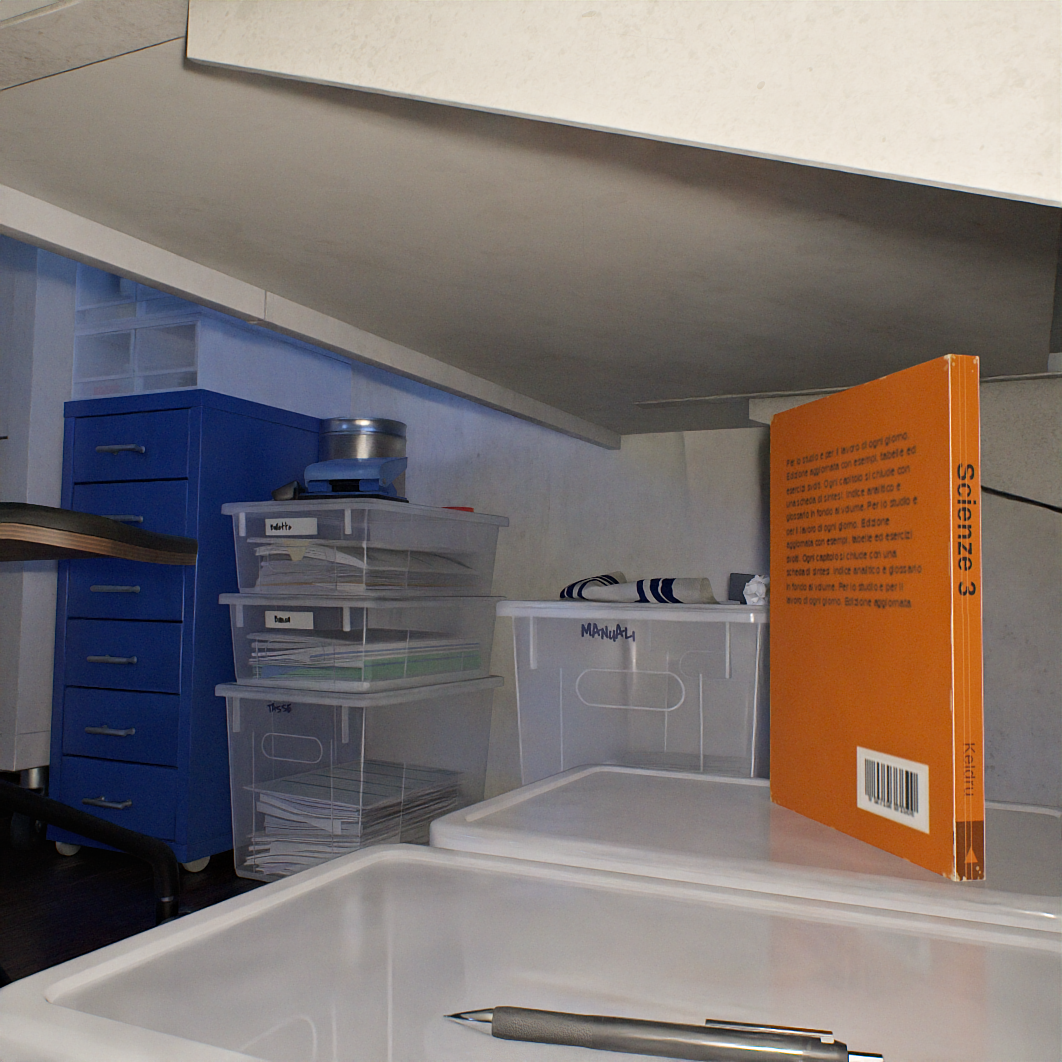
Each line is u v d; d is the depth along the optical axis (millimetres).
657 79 338
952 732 549
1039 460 1156
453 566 1601
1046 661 1367
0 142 589
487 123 556
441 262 794
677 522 1602
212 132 572
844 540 659
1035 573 1379
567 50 353
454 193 655
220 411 1496
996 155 291
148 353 1562
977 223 694
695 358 1106
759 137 322
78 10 445
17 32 463
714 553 1573
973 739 551
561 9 355
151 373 1567
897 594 601
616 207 675
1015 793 1373
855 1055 320
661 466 1619
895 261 776
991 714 1392
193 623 1443
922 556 579
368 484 1414
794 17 319
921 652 577
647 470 1629
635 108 341
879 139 306
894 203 661
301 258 789
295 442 1649
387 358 1047
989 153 292
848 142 310
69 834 1523
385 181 638
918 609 581
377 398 1864
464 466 1776
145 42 470
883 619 614
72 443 1572
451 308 923
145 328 1532
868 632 629
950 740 550
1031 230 706
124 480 1526
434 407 1810
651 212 683
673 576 1599
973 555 557
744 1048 324
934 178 298
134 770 1477
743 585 1222
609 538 1650
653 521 1619
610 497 1654
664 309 916
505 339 1034
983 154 293
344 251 771
